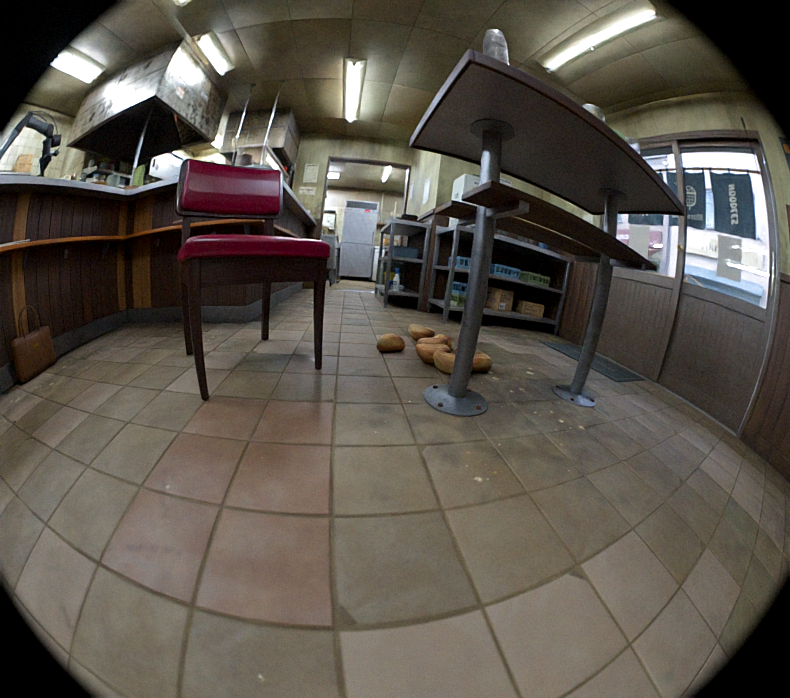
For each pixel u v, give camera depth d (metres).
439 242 2.288
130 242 1.064
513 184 2.197
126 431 0.425
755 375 0.451
